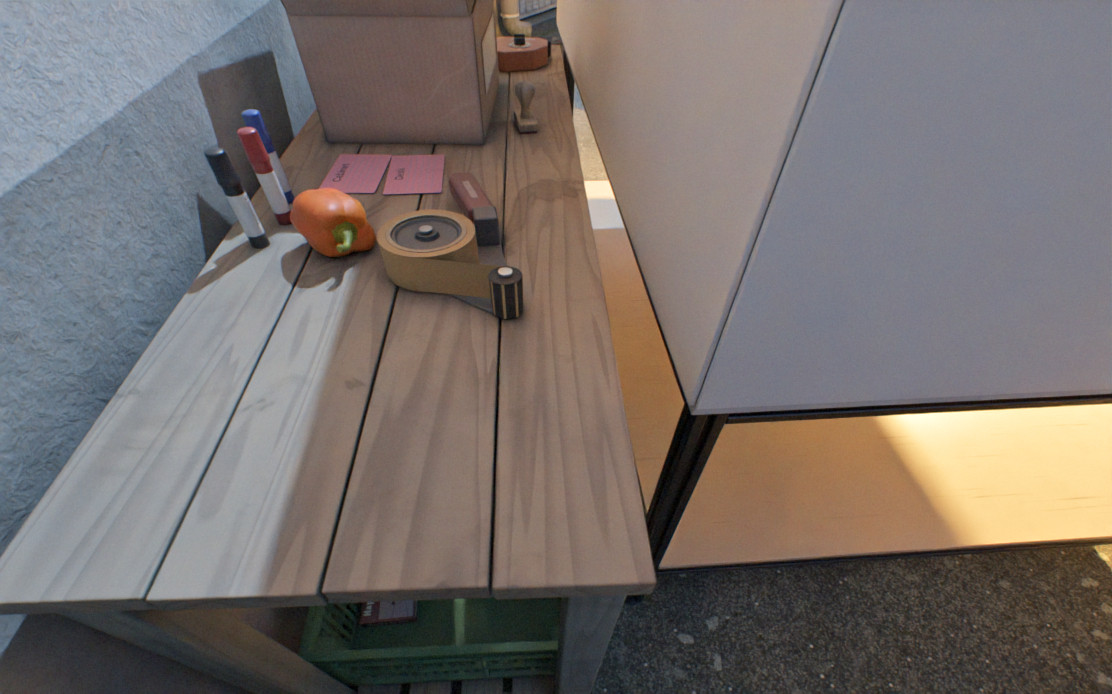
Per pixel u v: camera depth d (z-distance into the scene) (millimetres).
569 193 746
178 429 453
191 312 560
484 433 454
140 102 568
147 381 491
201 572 368
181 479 420
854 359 497
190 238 646
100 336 508
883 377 522
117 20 539
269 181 634
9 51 425
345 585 363
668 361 1301
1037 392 574
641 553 381
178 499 407
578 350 526
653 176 625
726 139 413
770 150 346
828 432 1155
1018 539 988
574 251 646
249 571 369
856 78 298
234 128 749
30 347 437
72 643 469
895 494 1051
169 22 618
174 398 477
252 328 543
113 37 533
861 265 407
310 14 712
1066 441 1146
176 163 624
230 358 513
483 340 534
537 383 495
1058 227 392
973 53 292
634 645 1063
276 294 582
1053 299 452
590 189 1900
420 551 381
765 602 1124
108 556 376
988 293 441
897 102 310
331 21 719
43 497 407
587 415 469
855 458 1109
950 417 1188
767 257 394
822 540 982
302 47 744
